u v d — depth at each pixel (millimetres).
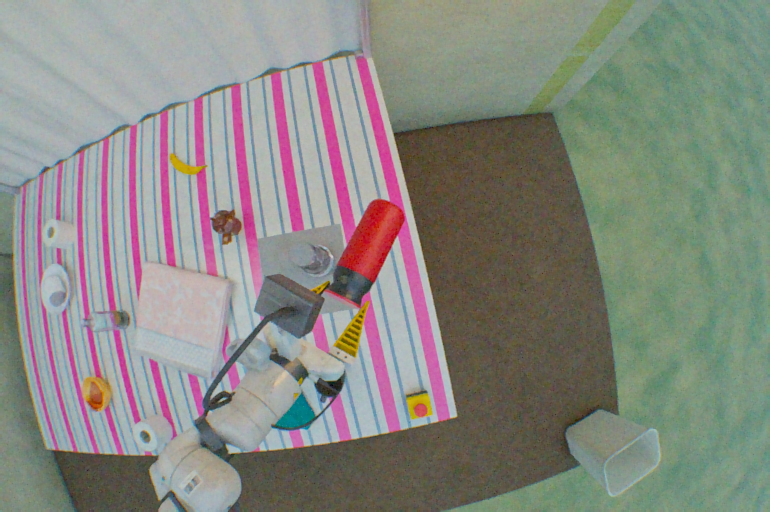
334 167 1025
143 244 1005
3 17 354
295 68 1059
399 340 981
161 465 278
